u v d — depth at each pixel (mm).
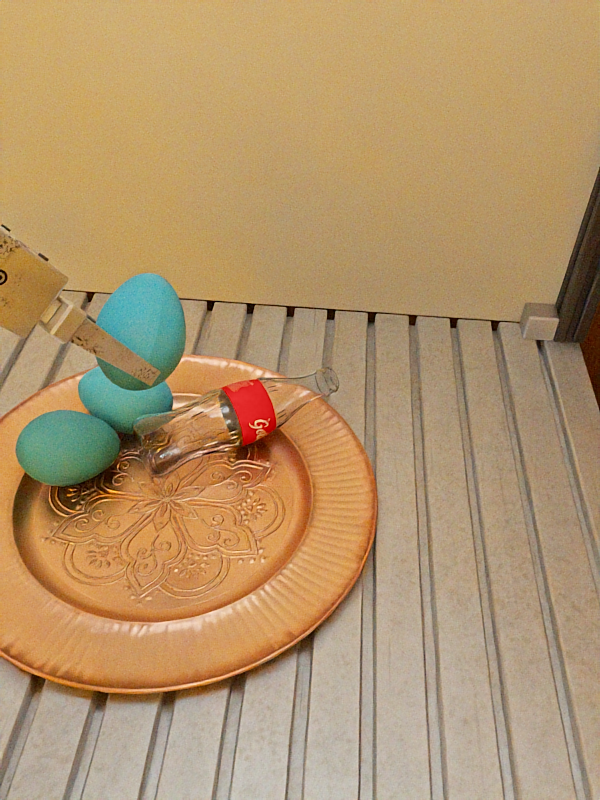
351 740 477
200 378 704
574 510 616
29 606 528
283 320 788
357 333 776
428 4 604
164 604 541
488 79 638
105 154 708
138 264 786
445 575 567
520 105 650
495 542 590
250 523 595
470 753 474
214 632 517
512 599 554
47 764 462
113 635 514
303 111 667
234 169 708
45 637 511
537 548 600
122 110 679
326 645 523
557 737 483
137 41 640
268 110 669
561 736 483
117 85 665
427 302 790
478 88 644
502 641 529
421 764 468
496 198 708
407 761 469
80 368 723
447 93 648
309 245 755
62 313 418
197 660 501
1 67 663
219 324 780
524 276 760
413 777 462
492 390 719
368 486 611
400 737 479
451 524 602
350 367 737
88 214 752
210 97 666
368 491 608
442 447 662
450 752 474
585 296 744
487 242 738
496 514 610
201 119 679
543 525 604
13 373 715
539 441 671
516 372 739
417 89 648
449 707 494
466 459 669
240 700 505
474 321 796
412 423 683
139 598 544
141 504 606
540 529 601
